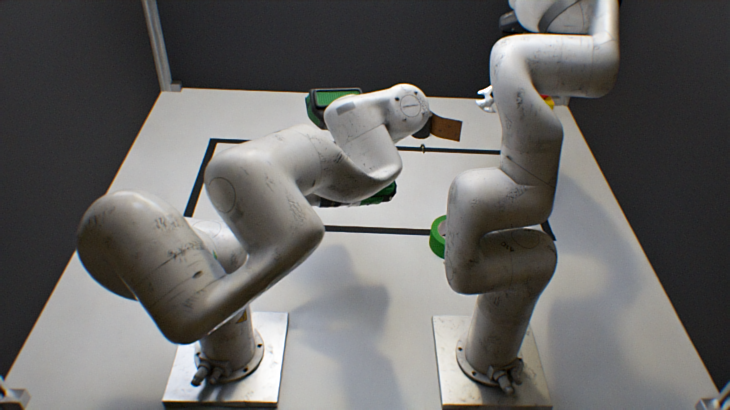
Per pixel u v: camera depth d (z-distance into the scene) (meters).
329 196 0.748
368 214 1.400
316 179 0.669
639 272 1.295
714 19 1.112
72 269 1.219
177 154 1.549
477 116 1.776
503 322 0.939
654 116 1.318
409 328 1.144
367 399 1.020
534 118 0.773
